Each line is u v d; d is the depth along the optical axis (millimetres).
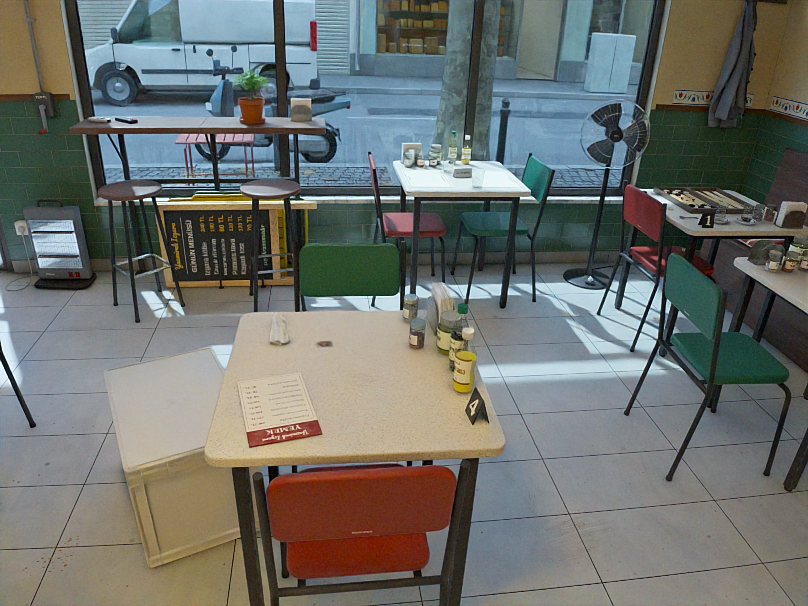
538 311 3659
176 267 3698
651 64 3869
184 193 3864
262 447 1362
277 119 3576
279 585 1885
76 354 3029
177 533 1914
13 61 3310
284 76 3624
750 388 2985
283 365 1668
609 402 2841
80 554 1946
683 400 2874
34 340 3131
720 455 2519
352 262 2295
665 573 1972
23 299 3540
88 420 2568
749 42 3669
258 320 1891
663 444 2575
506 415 2724
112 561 1930
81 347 3091
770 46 3830
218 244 3666
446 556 1389
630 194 3216
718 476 2402
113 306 3506
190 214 3559
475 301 3748
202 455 1834
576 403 2825
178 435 1871
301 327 1862
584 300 3821
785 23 3772
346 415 1480
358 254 2287
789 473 2313
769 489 2340
